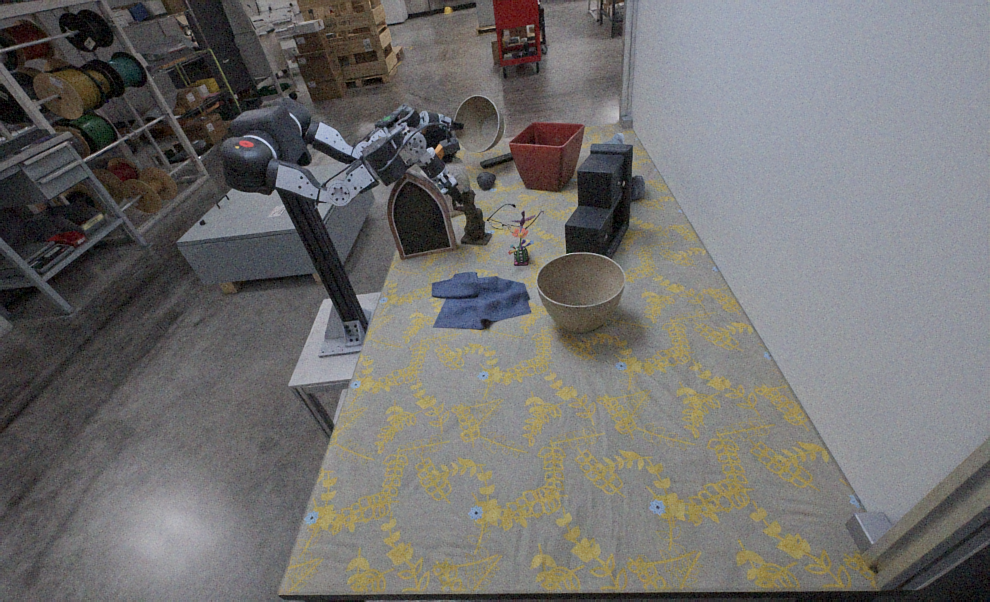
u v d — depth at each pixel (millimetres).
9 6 2856
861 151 560
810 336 702
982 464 396
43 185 2796
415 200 1149
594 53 5998
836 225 618
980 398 433
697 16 1030
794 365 754
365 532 691
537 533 651
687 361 847
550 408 813
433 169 1092
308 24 5713
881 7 510
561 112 4418
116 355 2487
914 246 494
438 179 1164
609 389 825
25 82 3438
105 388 2288
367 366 967
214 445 1899
